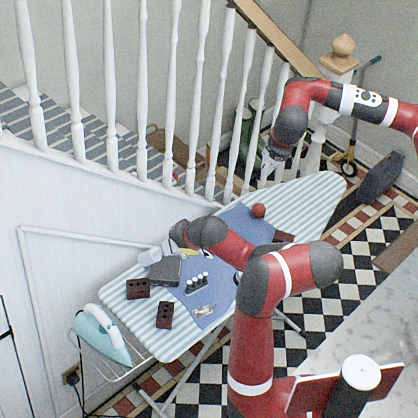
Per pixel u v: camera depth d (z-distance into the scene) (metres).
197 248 1.752
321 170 3.958
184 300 2.119
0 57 2.414
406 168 3.830
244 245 1.735
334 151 3.968
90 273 2.089
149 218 2.155
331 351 2.048
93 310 1.927
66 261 1.950
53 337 2.155
